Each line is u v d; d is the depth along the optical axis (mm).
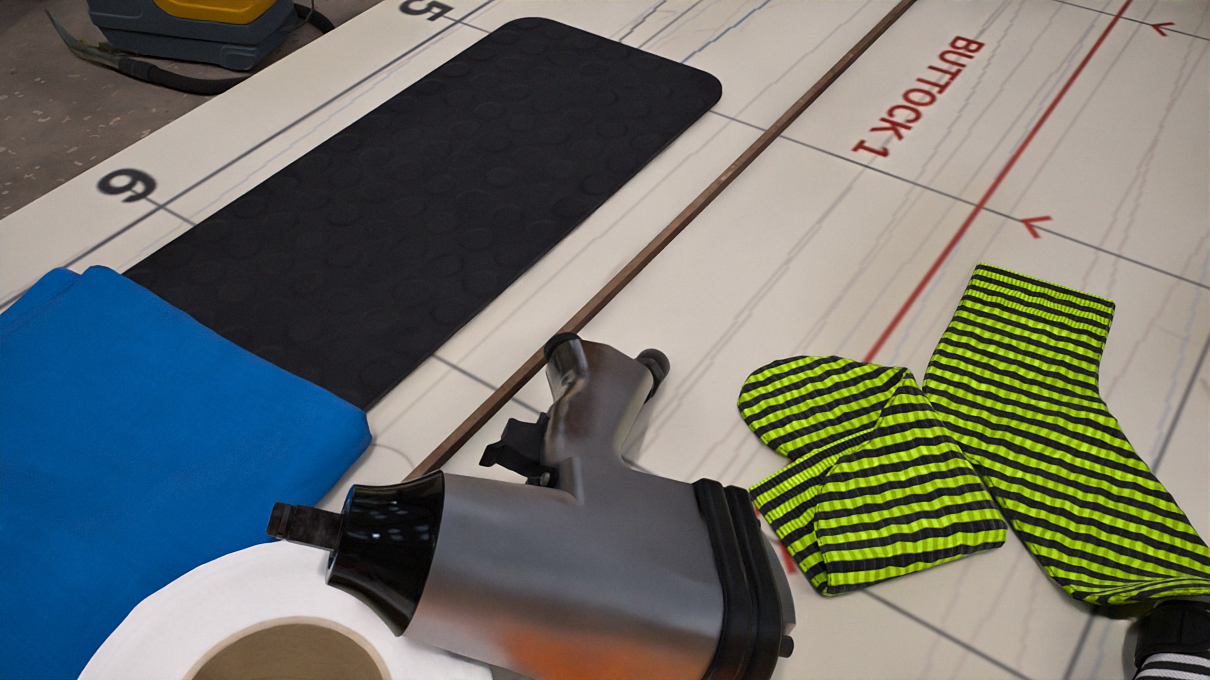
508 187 678
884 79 772
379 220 657
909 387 521
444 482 368
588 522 380
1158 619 421
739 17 844
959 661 442
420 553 350
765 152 709
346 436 510
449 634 359
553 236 641
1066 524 482
